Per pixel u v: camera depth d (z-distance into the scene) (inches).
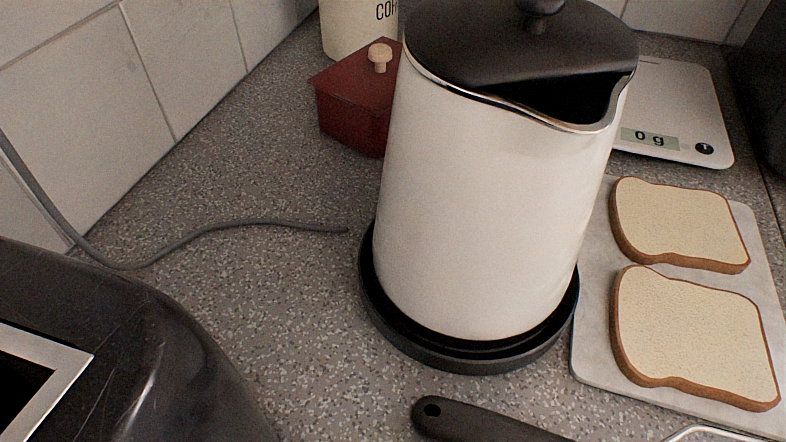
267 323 14.23
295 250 16.18
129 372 5.43
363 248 15.21
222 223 16.63
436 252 10.83
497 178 8.94
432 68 8.37
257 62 24.36
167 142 19.31
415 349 12.98
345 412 12.48
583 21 9.07
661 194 17.41
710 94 22.26
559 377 13.27
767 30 21.03
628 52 8.58
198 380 6.32
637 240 15.84
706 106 21.55
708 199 17.28
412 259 11.52
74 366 5.42
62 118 14.53
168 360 5.82
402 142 10.06
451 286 11.30
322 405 12.59
